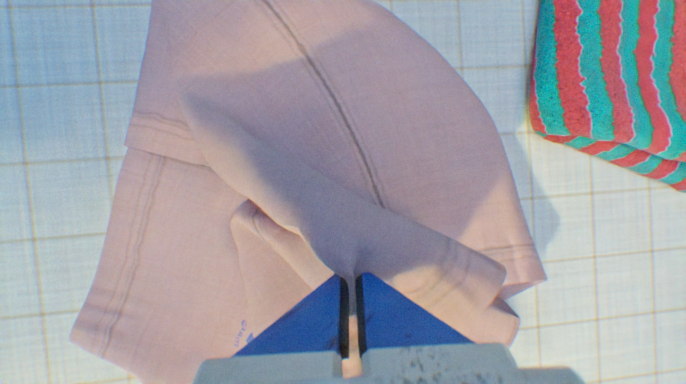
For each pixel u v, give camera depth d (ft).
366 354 0.240
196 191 0.735
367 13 0.701
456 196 0.729
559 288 0.864
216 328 0.767
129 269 0.748
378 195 0.709
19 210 0.725
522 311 0.855
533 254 0.749
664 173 0.823
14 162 0.721
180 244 0.738
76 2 0.724
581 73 0.729
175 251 0.741
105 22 0.732
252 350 0.259
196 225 0.734
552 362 0.869
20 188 0.724
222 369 0.236
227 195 0.733
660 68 0.759
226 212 0.735
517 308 0.854
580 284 0.870
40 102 0.723
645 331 0.894
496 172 0.747
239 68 0.699
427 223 0.731
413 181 0.713
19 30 0.715
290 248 0.425
